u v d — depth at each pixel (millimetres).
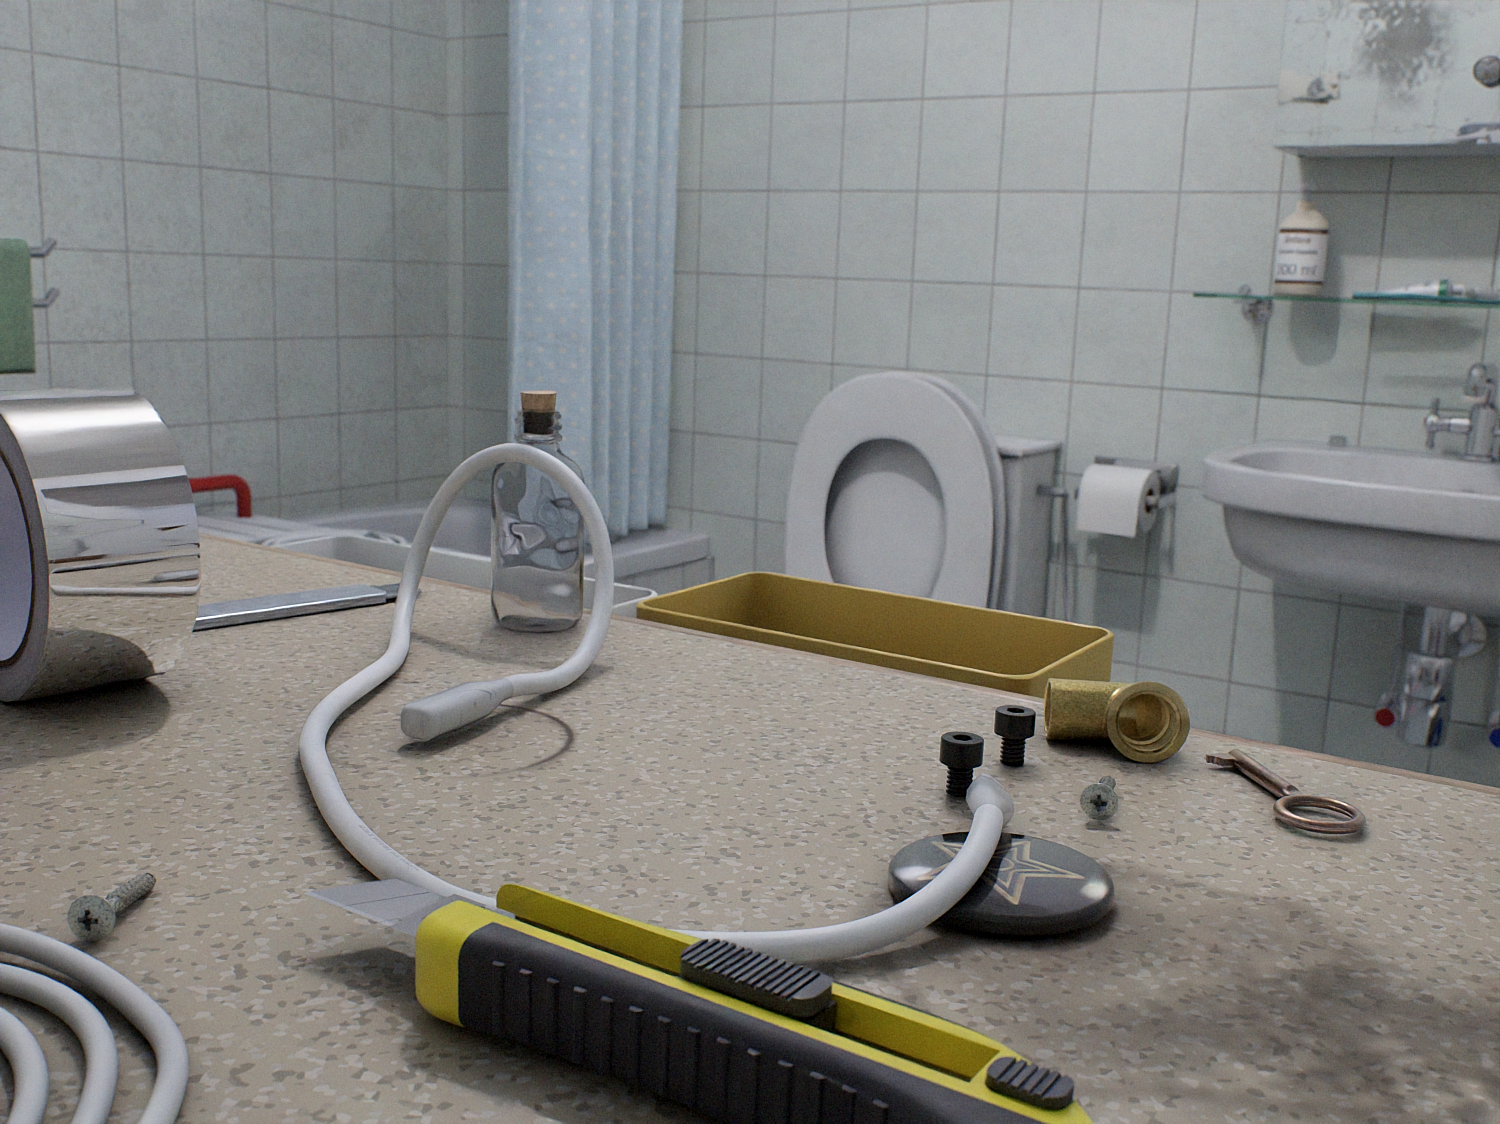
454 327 3116
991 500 2235
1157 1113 279
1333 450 2069
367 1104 272
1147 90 2257
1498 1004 328
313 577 717
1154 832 423
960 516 2261
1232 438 2262
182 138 2540
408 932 313
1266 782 459
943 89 2438
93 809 410
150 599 489
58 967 311
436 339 3105
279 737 477
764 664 589
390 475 3049
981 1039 260
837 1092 250
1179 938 355
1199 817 437
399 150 2950
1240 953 348
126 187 2465
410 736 471
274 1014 303
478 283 3061
